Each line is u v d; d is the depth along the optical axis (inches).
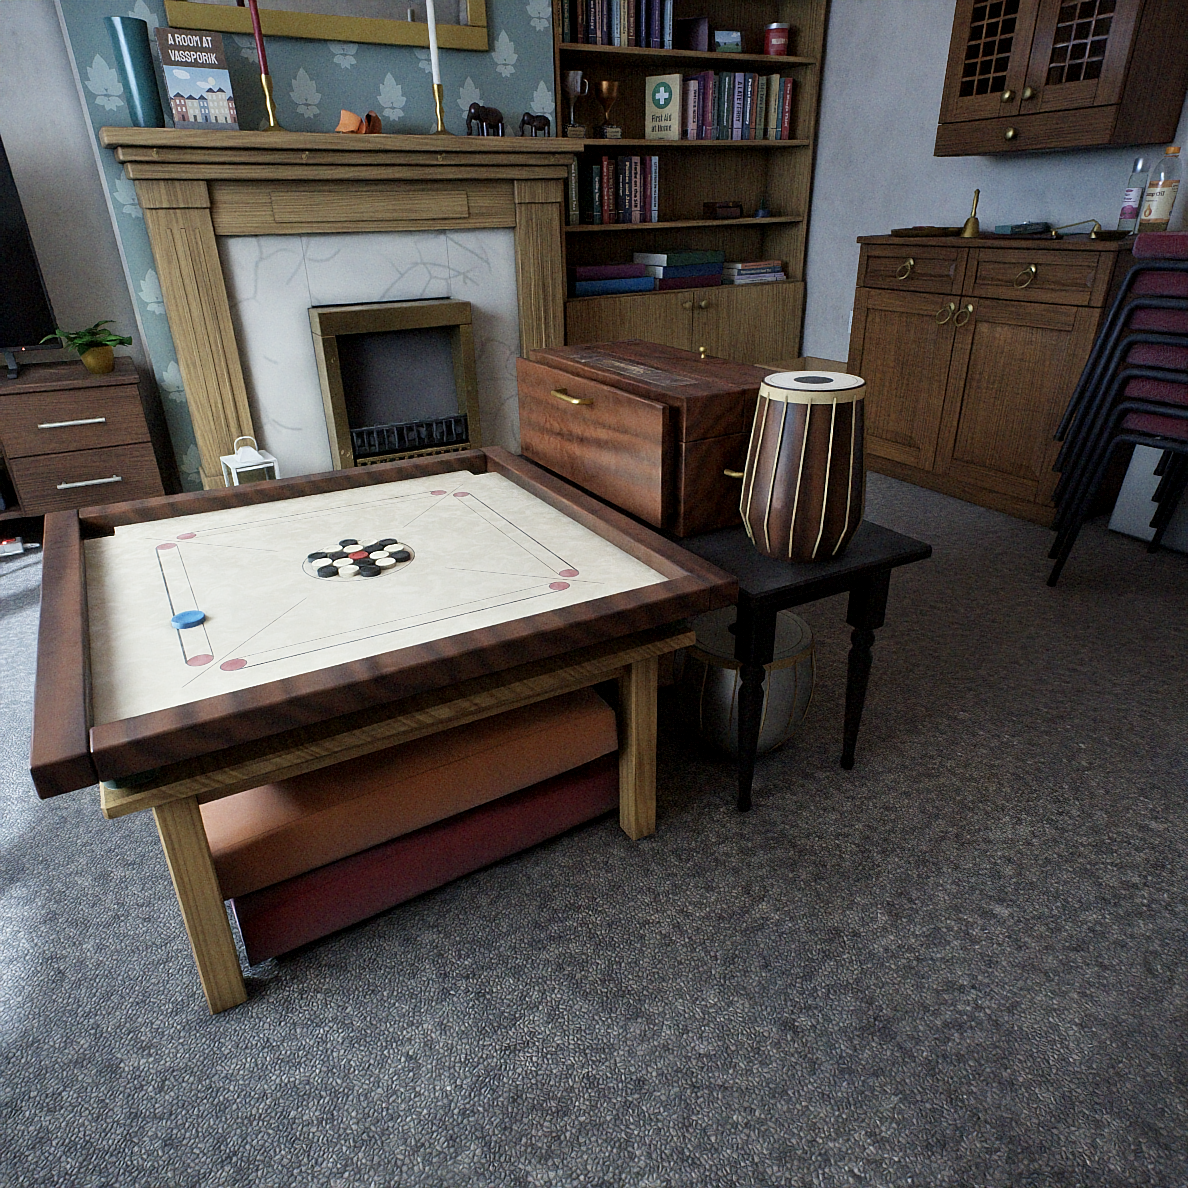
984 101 102.88
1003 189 115.14
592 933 47.92
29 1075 41.26
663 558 49.20
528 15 109.49
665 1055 41.16
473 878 51.96
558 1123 38.32
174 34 89.10
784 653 57.15
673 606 44.68
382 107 105.13
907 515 108.43
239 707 35.41
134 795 36.06
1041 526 103.89
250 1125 38.66
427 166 103.38
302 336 105.74
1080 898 49.82
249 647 42.52
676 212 143.16
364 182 102.08
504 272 115.12
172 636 43.78
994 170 115.67
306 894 45.41
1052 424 99.25
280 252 101.30
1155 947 46.67
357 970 46.03
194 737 34.61
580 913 49.26
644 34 123.09
